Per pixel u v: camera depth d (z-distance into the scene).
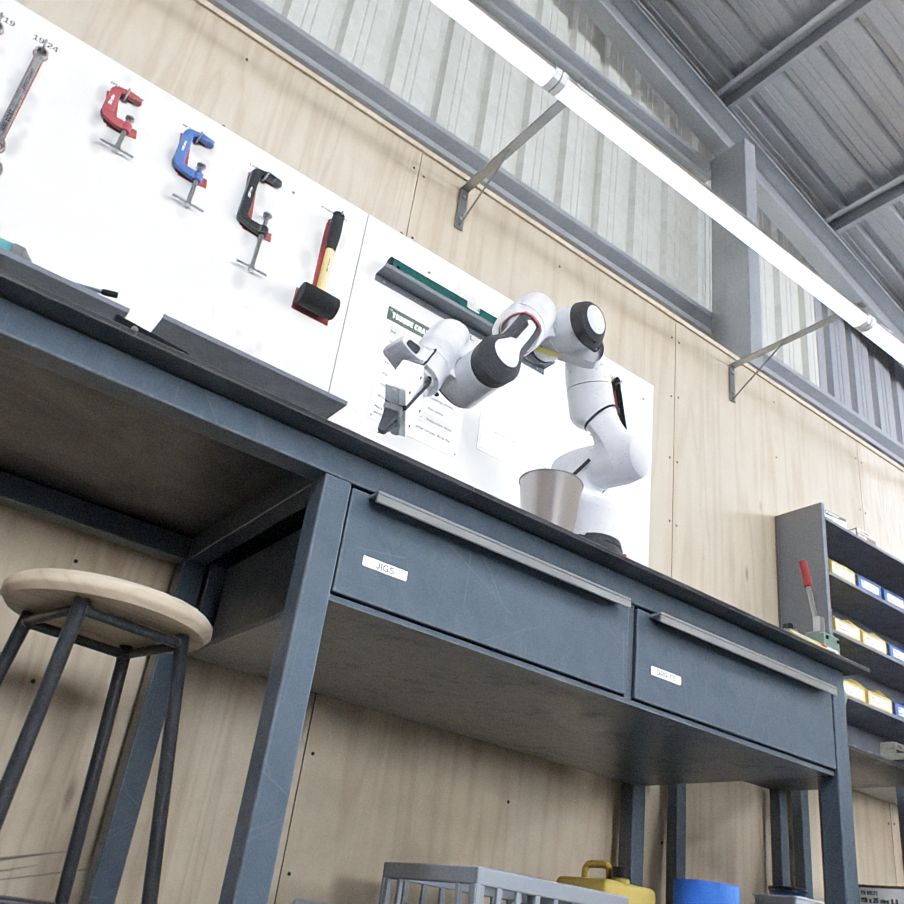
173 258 2.160
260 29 2.858
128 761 1.715
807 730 1.995
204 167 2.271
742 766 2.055
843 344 4.791
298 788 1.983
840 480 3.827
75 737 1.746
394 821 2.098
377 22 3.316
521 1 3.937
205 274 2.200
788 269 2.998
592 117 2.562
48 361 1.249
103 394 1.417
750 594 3.197
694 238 4.229
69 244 2.011
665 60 4.357
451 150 3.298
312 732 2.043
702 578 3.061
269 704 1.288
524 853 2.287
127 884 1.722
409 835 2.110
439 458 2.471
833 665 2.111
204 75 2.435
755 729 1.888
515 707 1.841
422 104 3.327
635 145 2.633
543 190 3.612
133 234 2.115
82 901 1.624
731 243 4.022
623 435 2.075
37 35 2.124
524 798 2.340
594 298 3.180
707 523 3.173
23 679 1.722
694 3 4.193
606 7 4.017
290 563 1.603
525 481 1.755
